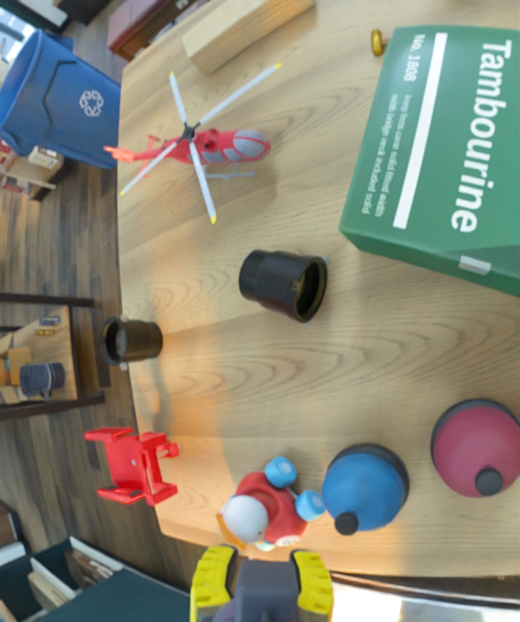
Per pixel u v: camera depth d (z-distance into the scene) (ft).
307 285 0.975
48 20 8.504
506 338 0.731
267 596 0.294
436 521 0.789
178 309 1.275
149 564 5.461
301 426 1.011
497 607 0.715
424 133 0.631
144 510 5.450
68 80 4.030
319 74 0.997
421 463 0.826
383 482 0.747
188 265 1.255
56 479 7.362
